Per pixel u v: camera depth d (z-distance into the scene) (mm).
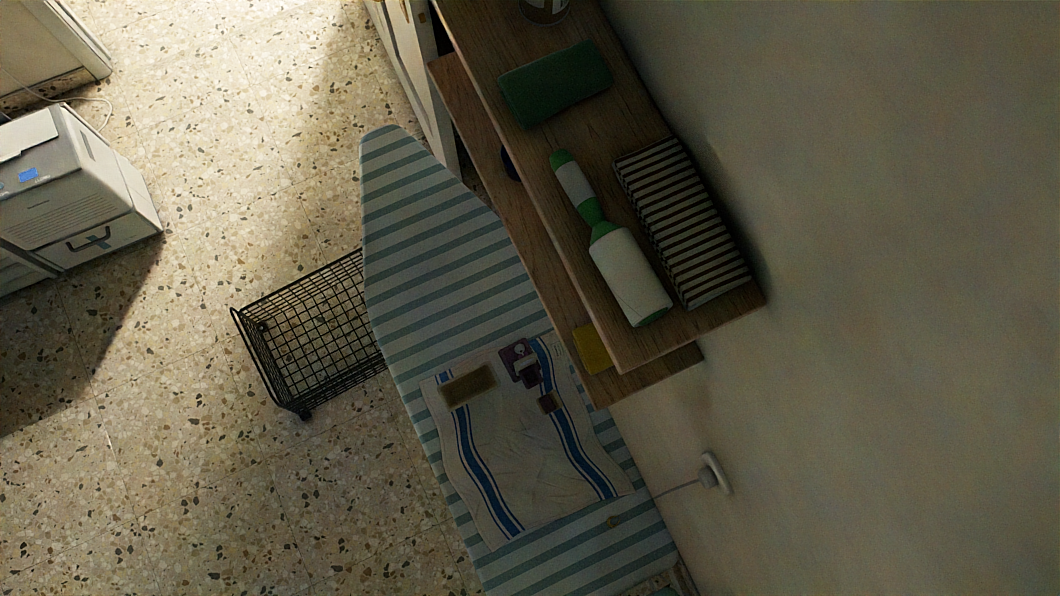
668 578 2388
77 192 2223
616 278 895
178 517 2421
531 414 1629
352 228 2658
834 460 957
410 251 1716
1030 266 519
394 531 2415
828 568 1147
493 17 1028
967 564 765
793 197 773
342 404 2510
